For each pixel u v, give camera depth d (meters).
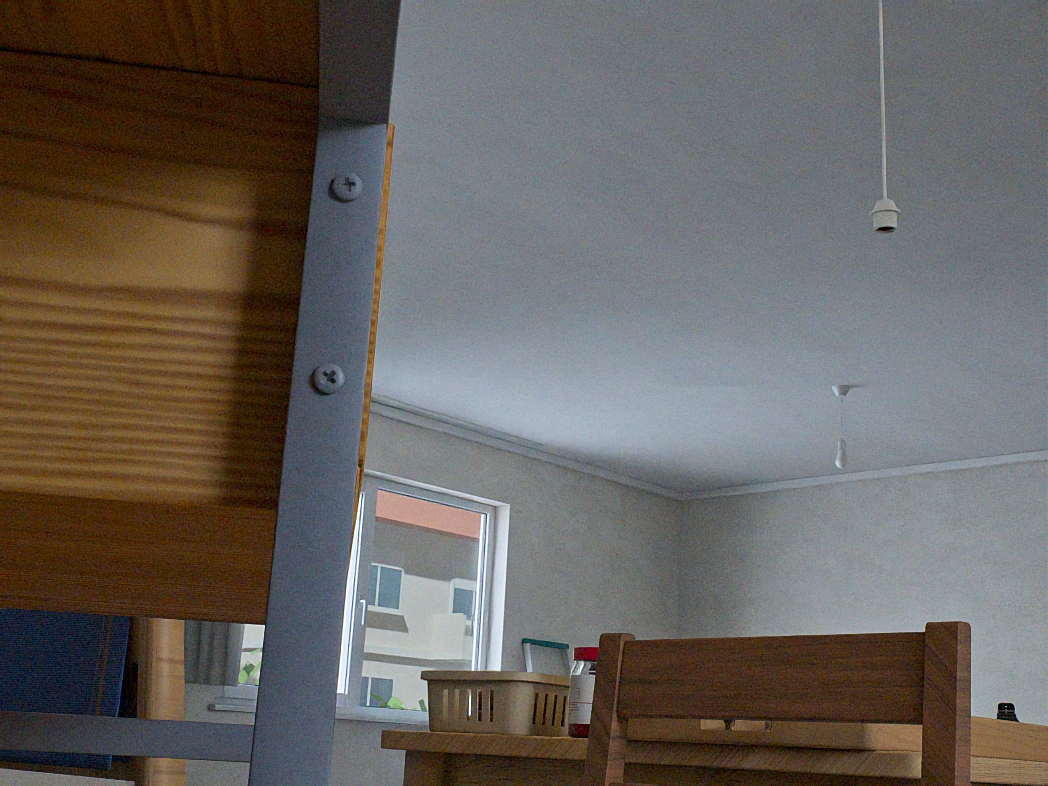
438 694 1.747
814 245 4.835
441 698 1.742
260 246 0.440
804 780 1.374
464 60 3.679
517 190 4.506
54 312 0.424
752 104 3.833
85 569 0.592
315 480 0.399
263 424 0.424
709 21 3.419
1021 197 4.343
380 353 6.456
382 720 7.048
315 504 0.397
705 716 1.297
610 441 7.976
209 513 0.428
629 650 1.395
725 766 1.386
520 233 4.876
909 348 5.936
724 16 3.392
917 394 6.641
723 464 8.415
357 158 0.428
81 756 1.207
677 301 5.499
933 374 6.298
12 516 0.456
